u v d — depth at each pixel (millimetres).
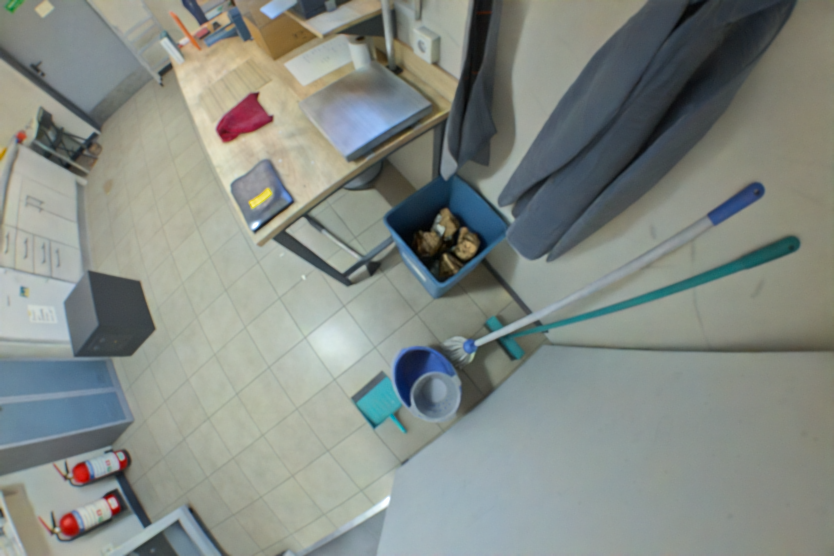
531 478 588
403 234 1209
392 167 1686
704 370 431
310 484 1253
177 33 1828
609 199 359
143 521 1054
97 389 1122
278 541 1152
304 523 1192
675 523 242
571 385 854
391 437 1327
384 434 1330
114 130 1902
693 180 348
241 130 709
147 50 1723
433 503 770
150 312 1456
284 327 1454
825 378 184
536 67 463
